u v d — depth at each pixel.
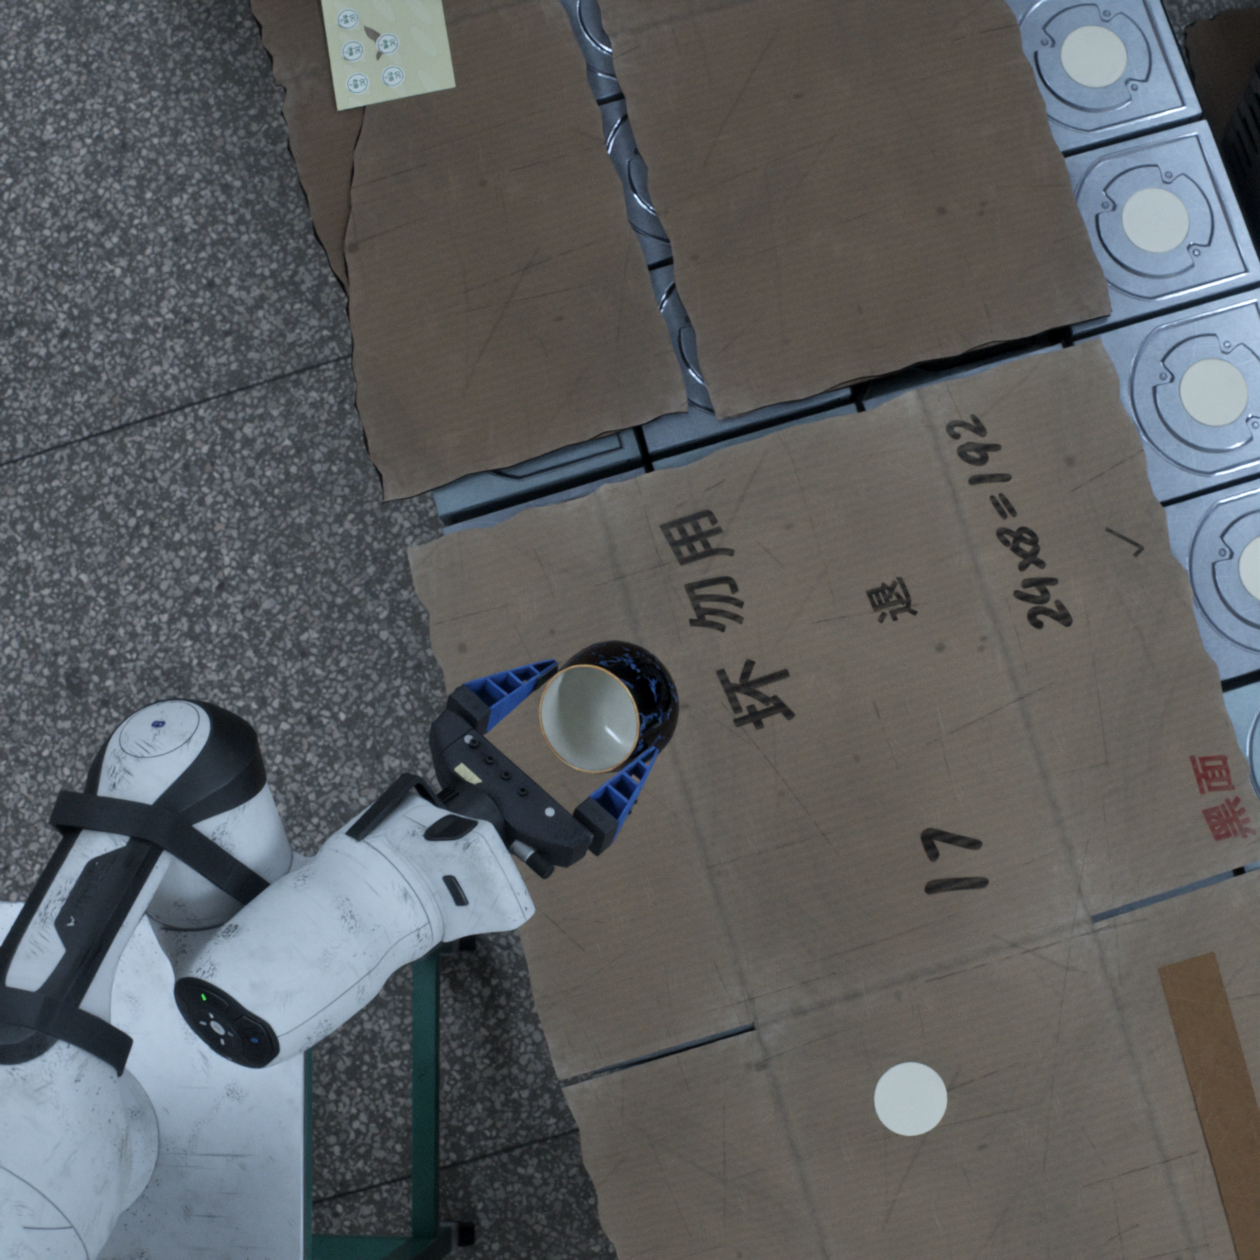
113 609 2.769
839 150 1.787
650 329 1.771
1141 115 1.794
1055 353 1.759
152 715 1.261
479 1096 2.653
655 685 1.396
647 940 1.703
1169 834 1.694
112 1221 1.150
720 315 1.769
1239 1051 1.664
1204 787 1.698
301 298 2.820
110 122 2.873
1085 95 1.796
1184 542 1.735
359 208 1.801
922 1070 1.675
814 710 1.723
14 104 2.885
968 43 1.797
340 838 1.282
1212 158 1.783
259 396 2.802
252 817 1.265
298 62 1.830
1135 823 1.696
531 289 1.783
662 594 1.744
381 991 2.678
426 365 1.777
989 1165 1.661
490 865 1.246
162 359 2.817
